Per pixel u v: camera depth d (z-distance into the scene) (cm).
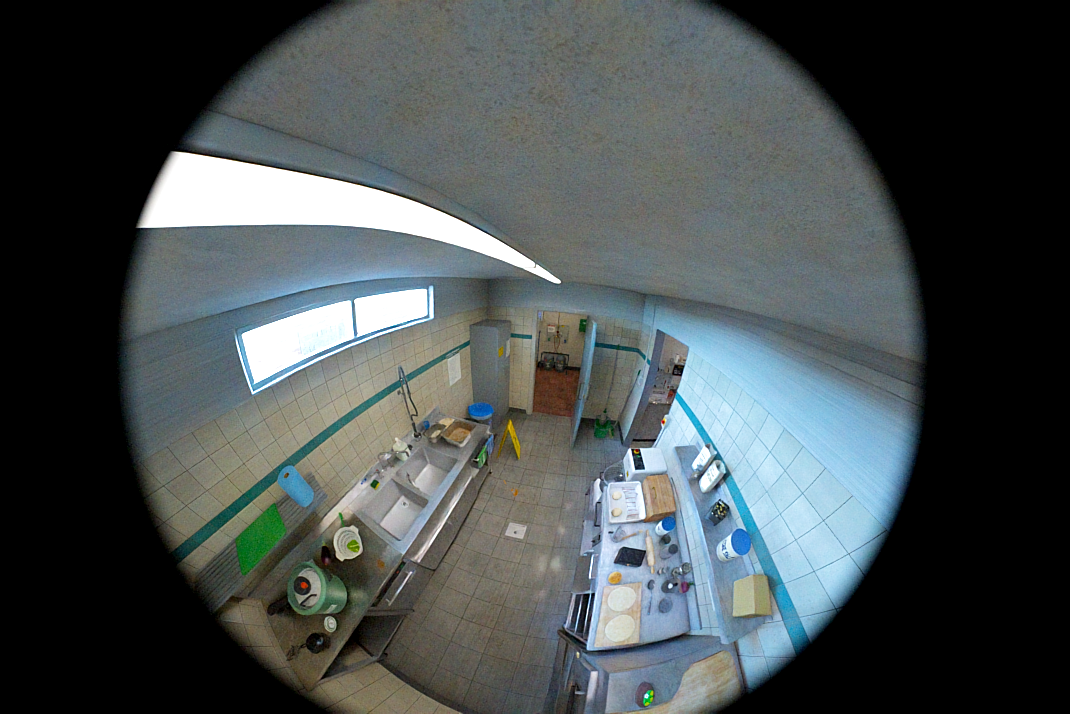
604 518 100.7
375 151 5.1
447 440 178.7
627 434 282.1
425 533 88.5
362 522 65.0
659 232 24.1
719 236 13.3
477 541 136.5
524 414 389.0
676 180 8.1
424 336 192.6
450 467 171.5
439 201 18.4
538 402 433.3
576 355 594.4
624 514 99.4
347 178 5.3
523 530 157.0
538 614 47.7
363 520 67.2
